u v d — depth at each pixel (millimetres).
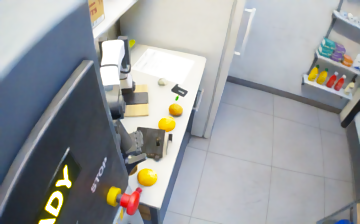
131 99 1062
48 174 172
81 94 204
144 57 1314
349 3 1434
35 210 155
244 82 2503
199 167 1892
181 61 1311
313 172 1898
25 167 139
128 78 906
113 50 621
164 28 1303
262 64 2266
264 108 2353
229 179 1837
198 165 1903
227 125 2181
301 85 2301
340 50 1706
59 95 181
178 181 1802
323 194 1752
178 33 1307
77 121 208
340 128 2261
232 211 1664
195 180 1817
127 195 344
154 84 1181
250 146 2050
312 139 2140
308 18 1719
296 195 1754
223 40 1264
